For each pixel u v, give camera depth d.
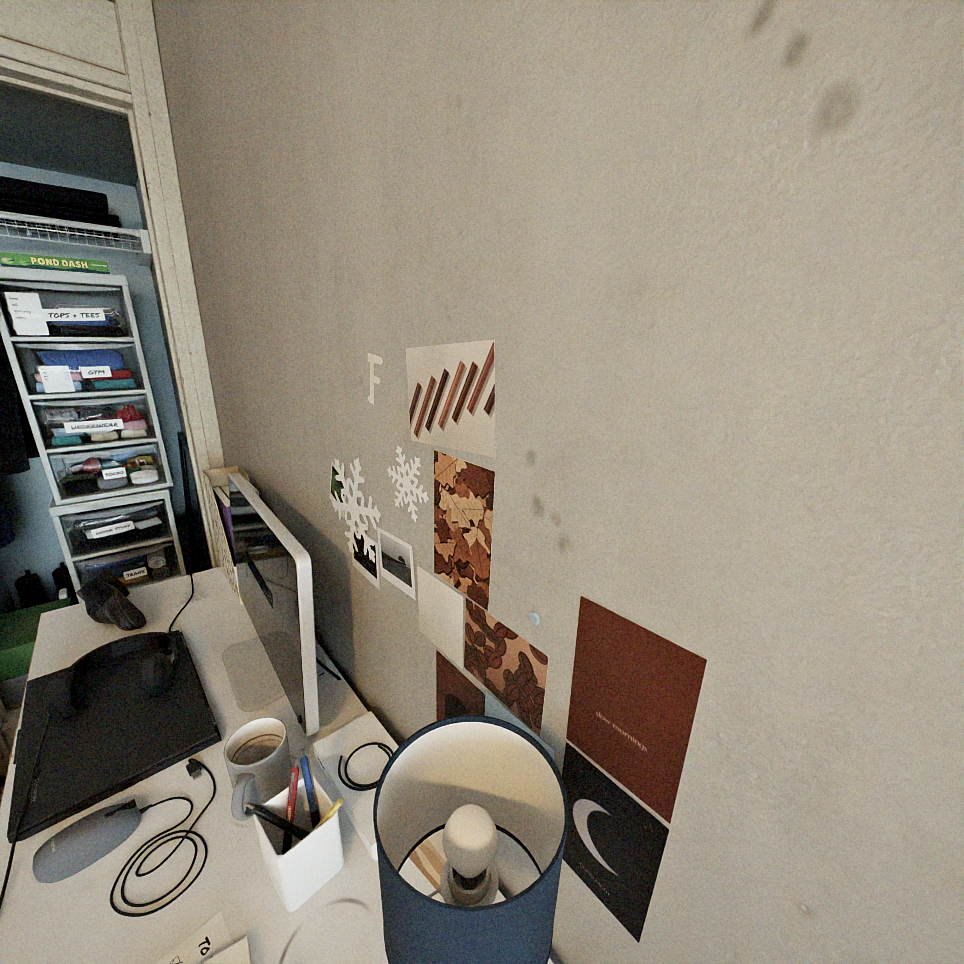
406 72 0.388
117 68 1.129
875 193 0.176
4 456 1.305
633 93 0.242
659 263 0.249
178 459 2.144
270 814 0.501
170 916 0.478
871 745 0.213
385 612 0.659
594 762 0.369
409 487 0.524
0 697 1.383
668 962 0.345
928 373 0.174
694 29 0.213
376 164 0.452
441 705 0.569
